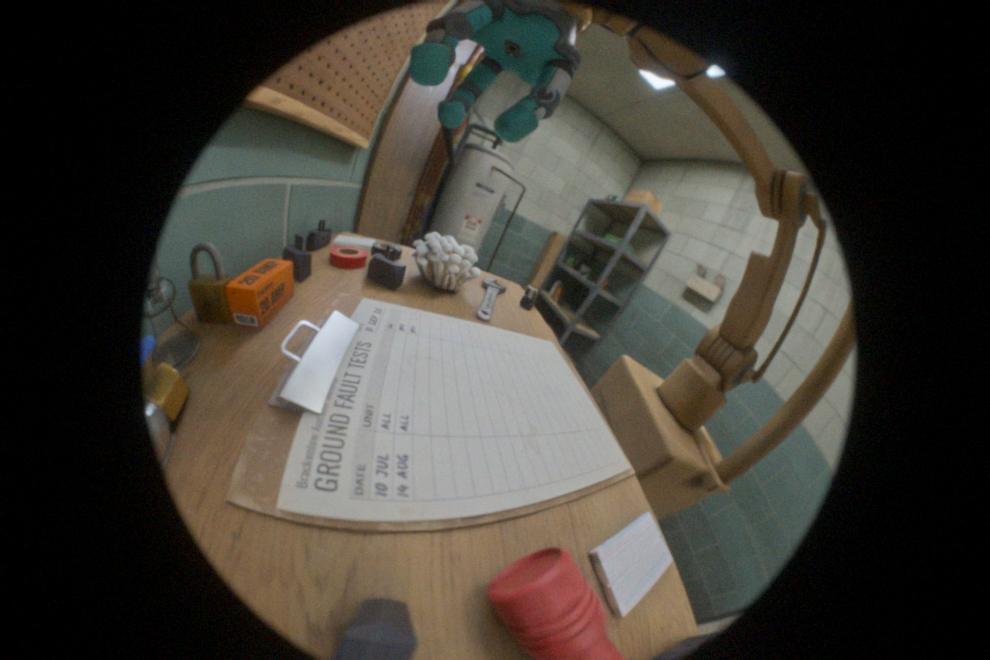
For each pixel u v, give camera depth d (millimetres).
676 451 258
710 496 742
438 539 81
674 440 280
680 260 1287
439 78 62
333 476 78
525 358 253
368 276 253
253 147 65
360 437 102
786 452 406
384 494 85
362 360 145
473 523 93
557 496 125
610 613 60
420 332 205
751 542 358
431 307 265
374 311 198
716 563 471
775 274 155
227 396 66
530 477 129
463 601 58
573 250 2322
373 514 74
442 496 98
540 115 97
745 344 243
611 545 98
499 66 86
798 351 447
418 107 350
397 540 72
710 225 1005
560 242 2086
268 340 112
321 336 128
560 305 2294
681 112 614
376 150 320
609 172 1713
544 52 57
